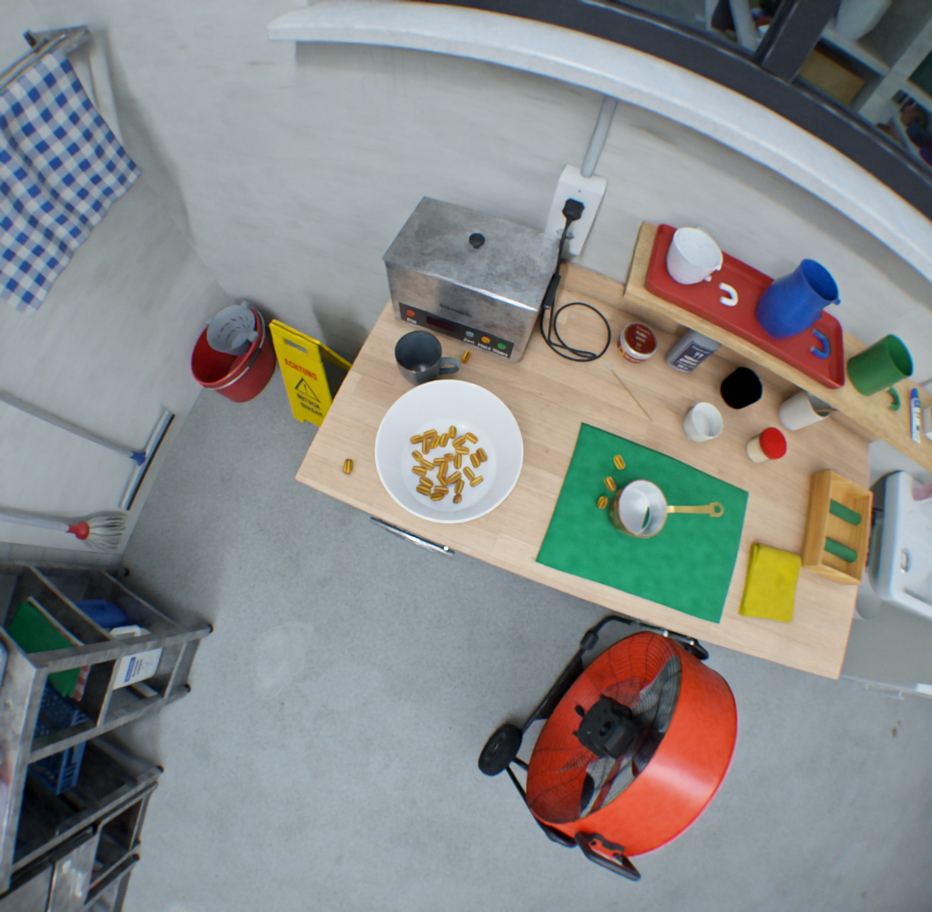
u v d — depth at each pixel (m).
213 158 0.828
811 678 1.422
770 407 0.806
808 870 1.123
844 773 1.271
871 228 0.358
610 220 0.664
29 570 0.944
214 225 1.131
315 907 1.125
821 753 1.313
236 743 1.325
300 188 0.866
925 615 0.712
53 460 1.040
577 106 0.486
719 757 0.734
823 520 0.684
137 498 1.517
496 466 0.735
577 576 0.704
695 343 0.713
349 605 1.500
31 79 0.388
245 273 1.383
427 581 1.534
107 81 0.603
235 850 1.182
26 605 0.865
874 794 1.215
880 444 0.793
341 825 1.253
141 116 0.713
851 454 0.784
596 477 0.750
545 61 0.383
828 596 0.693
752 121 0.367
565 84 0.460
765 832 1.216
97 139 0.594
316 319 1.551
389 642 1.468
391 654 1.456
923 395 0.558
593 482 0.747
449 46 0.400
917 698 1.352
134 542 1.522
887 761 1.264
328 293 1.322
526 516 0.730
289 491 1.609
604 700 1.045
